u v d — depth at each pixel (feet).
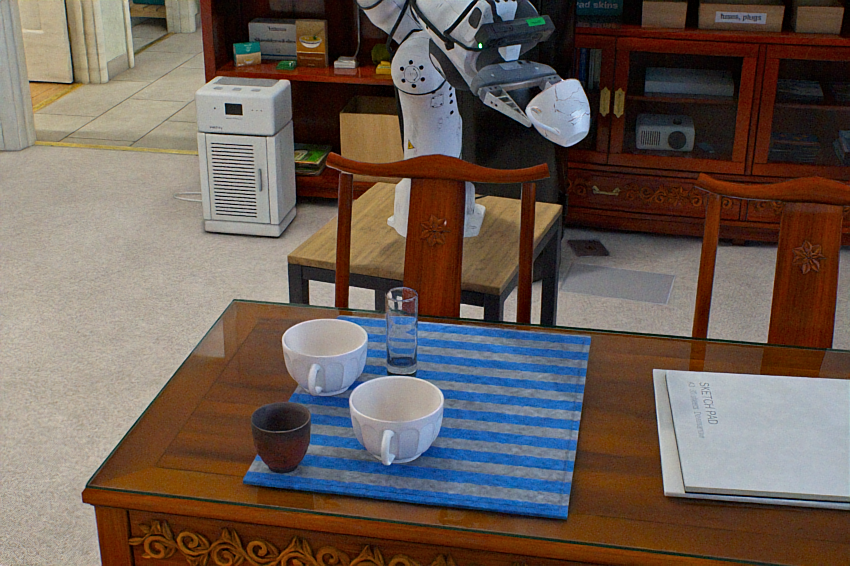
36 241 12.108
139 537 4.856
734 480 4.708
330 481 4.769
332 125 13.686
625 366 5.760
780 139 12.205
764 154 11.552
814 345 6.240
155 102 17.044
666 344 5.975
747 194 6.178
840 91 11.915
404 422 4.717
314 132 13.762
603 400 5.453
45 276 11.287
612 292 10.985
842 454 4.887
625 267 11.530
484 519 4.591
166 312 10.559
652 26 11.495
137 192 13.490
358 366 5.349
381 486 4.737
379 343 5.901
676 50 11.335
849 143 12.038
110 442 8.544
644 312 10.588
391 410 5.090
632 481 4.840
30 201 13.205
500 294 6.790
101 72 17.954
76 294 10.909
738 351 5.906
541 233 7.534
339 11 13.139
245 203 12.070
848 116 12.558
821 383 5.446
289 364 5.362
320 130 13.738
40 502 7.850
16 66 14.664
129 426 8.750
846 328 10.301
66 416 8.880
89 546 7.413
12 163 14.447
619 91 11.625
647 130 12.265
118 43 18.532
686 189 11.865
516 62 5.796
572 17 10.418
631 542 4.458
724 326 10.330
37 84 17.970
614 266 11.552
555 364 5.701
